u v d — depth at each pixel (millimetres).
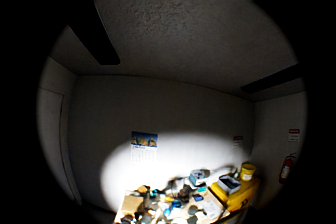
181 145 1003
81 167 668
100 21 217
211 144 1078
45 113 317
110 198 682
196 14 251
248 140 1246
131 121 930
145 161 898
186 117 1054
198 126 1070
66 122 680
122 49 517
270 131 930
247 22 192
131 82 978
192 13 249
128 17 261
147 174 878
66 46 267
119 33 360
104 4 138
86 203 496
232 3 135
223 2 148
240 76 701
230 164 1111
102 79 903
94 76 879
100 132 831
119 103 924
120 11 211
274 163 659
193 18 278
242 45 352
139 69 840
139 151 902
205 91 1149
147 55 618
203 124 1086
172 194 841
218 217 375
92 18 165
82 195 530
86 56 487
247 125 1270
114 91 925
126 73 917
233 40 345
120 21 274
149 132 954
